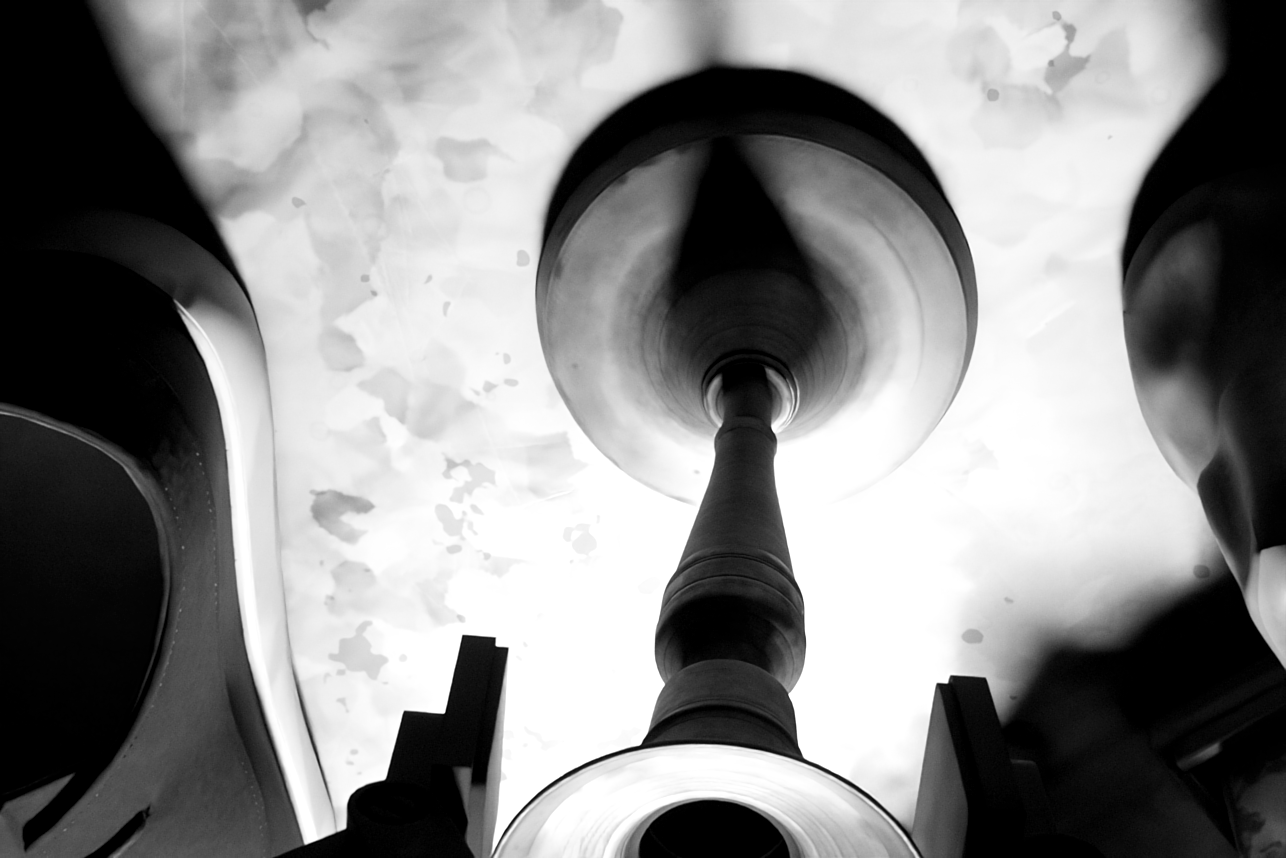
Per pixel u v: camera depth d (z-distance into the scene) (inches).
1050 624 19.37
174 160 17.68
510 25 16.87
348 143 17.49
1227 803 18.36
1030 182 17.22
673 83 17.02
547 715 20.32
